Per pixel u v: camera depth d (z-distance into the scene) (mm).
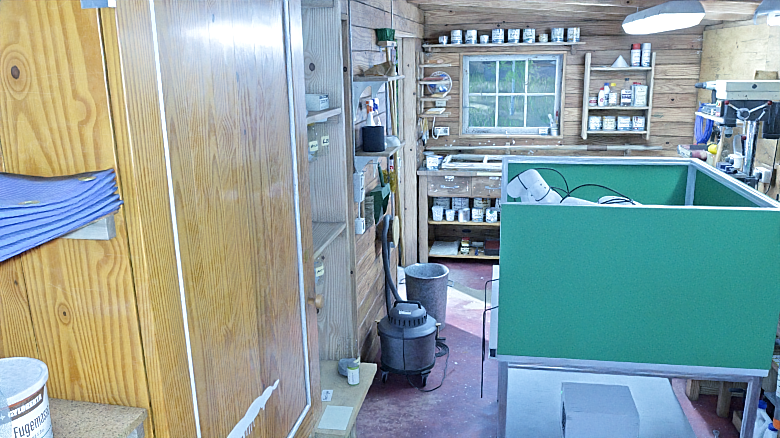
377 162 3770
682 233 1966
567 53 5391
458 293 4896
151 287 786
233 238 1043
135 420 802
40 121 750
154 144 784
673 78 5278
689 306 2020
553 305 2103
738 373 2052
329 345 1950
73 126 743
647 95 5241
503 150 5710
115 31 703
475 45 5341
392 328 3503
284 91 1258
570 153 5600
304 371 1437
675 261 1992
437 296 4142
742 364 2036
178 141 858
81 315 811
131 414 813
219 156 983
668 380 3078
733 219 1926
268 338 1210
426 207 5411
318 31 1710
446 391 3462
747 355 2025
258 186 1141
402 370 3501
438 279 4107
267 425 1216
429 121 5776
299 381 1403
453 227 5985
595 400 2563
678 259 1988
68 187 681
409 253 5500
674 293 2018
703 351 2049
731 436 2976
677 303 2024
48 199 634
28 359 761
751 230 1924
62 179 712
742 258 1951
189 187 892
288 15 1247
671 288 2016
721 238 1947
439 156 5625
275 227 1231
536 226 2045
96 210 672
